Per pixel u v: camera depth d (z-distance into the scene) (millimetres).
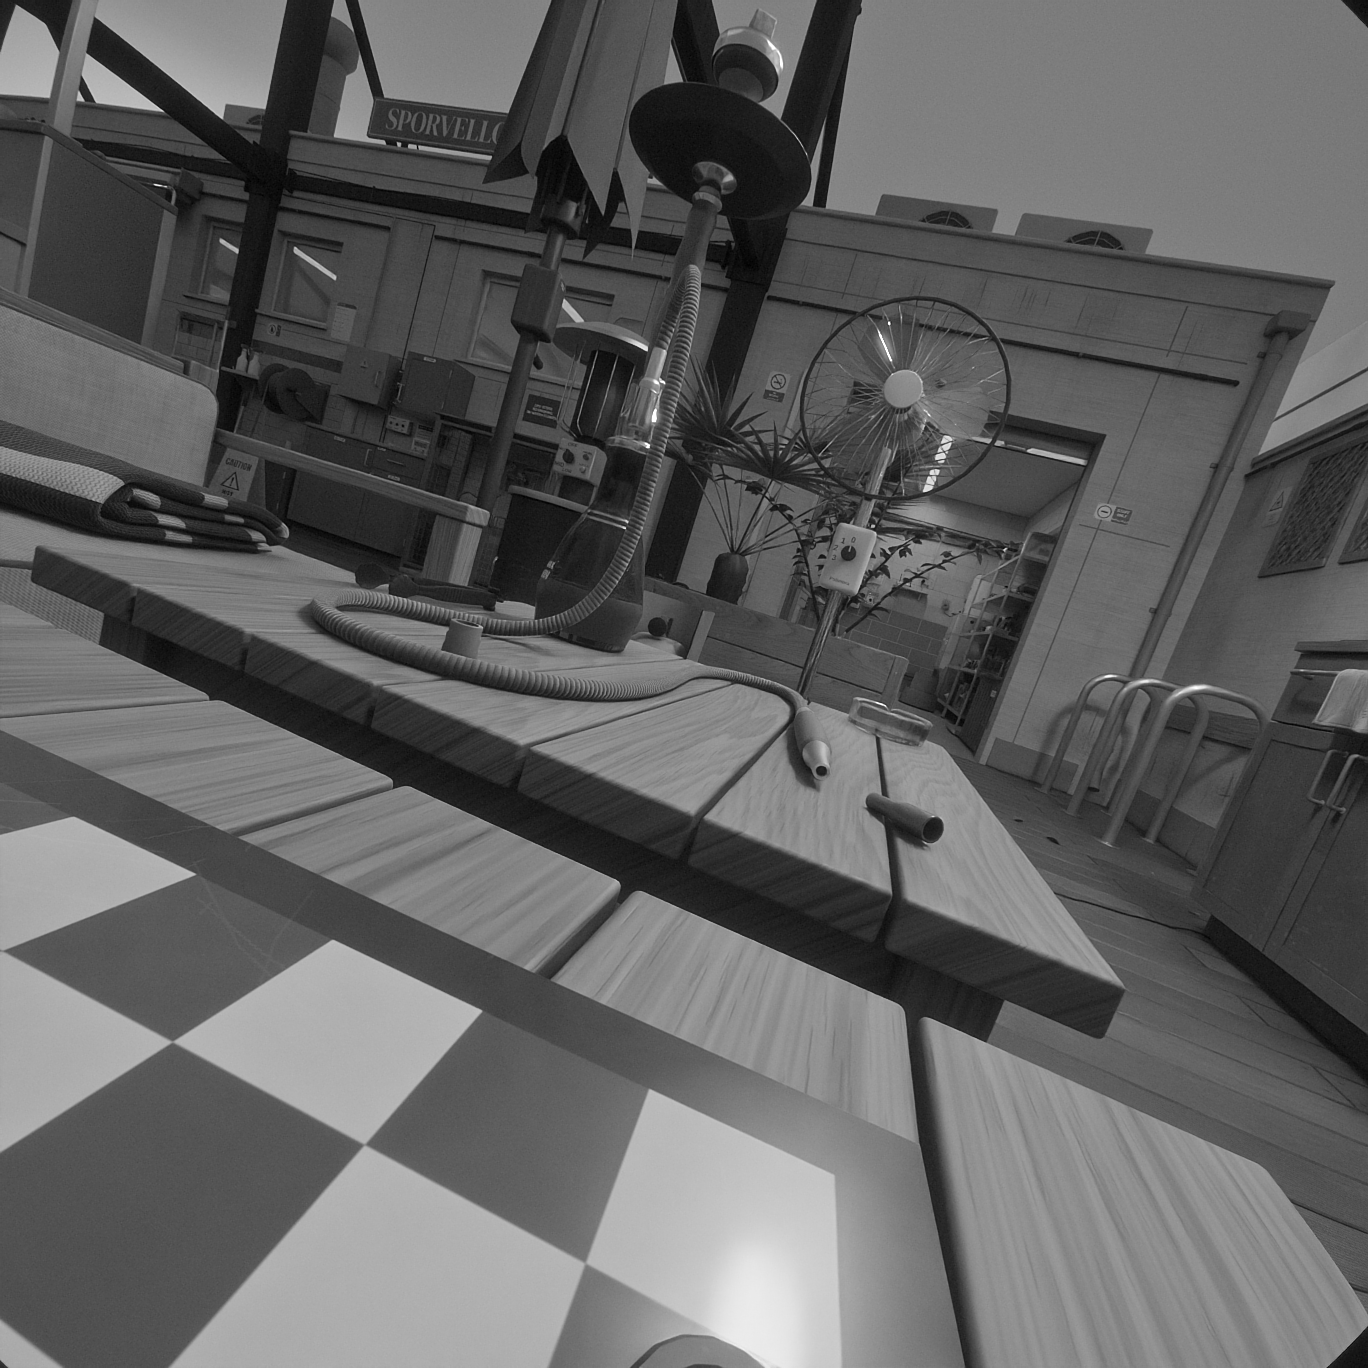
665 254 4865
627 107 1432
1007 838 494
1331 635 2757
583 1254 102
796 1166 131
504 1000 153
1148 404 4059
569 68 1368
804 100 4438
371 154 5520
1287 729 1838
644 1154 123
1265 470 3770
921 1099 179
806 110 4438
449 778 427
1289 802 1735
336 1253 92
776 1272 109
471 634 516
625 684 554
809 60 4416
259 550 974
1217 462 3975
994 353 4285
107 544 719
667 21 1461
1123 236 4528
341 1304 87
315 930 156
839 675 2050
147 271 2017
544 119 1363
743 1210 118
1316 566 2988
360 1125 112
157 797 196
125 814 178
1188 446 4012
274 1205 96
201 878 162
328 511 5439
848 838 372
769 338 4686
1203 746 3393
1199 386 3981
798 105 4451
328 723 452
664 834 339
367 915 168
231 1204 94
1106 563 4169
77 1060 108
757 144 714
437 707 377
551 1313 93
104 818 173
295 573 938
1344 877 1485
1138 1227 148
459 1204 104
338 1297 87
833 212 4480
